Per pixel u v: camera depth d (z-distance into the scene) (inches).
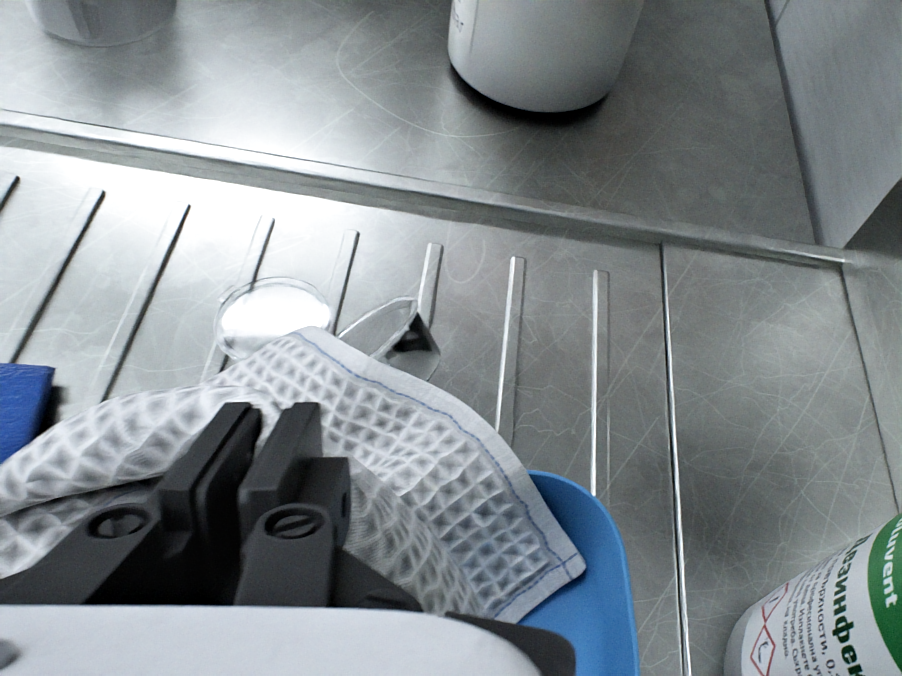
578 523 11.65
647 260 16.46
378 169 18.53
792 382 14.84
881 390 14.49
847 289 16.30
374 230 16.05
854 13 19.61
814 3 22.10
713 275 16.21
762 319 15.67
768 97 22.02
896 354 14.21
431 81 20.68
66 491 7.51
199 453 5.36
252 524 4.95
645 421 14.14
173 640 3.22
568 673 3.86
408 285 15.32
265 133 18.80
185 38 20.52
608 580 11.03
